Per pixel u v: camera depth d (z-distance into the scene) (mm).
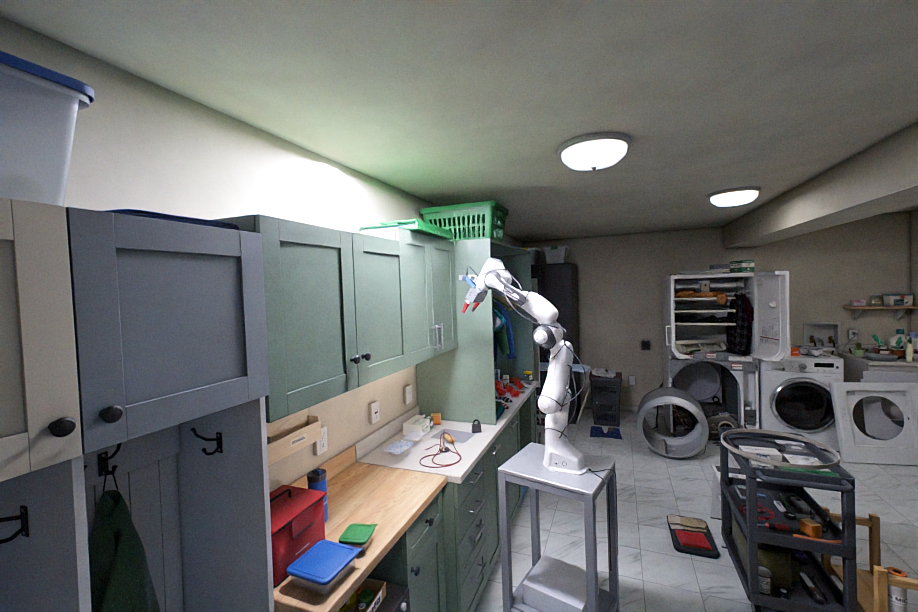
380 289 1766
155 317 893
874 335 4474
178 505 1300
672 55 1216
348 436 2128
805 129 1878
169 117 1314
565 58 1208
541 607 1981
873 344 4674
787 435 2478
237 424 1194
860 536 2831
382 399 2437
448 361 2745
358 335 1597
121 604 1036
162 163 1290
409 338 1984
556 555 2711
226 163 1498
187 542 1296
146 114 1251
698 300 5019
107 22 995
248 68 1205
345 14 986
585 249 5772
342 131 1692
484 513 2340
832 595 2150
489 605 2309
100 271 795
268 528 1178
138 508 1195
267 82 1287
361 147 1886
